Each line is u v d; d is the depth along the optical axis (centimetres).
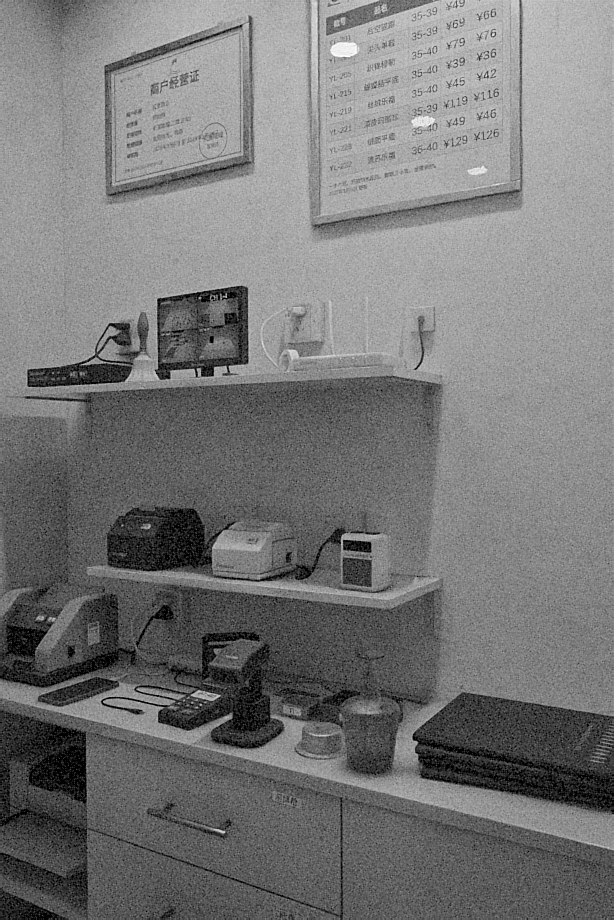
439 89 156.3
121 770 146.0
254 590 151.3
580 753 116.3
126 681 172.9
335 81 168.4
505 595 152.3
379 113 163.2
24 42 201.8
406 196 160.5
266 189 178.9
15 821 179.9
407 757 130.1
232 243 184.2
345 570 145.7
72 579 214.6
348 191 167.3
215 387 163.3
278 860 128.1
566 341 145.3
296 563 177.0
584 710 145.1
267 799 129.0
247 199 181.7
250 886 131.2
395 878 117.2
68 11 210.5
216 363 167.8
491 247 152.2
